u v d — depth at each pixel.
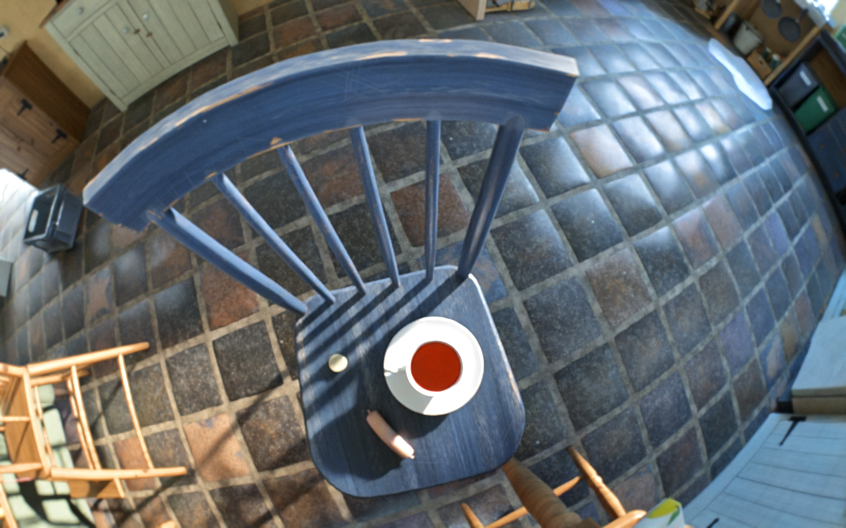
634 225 1.116
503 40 1.380
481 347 0.553
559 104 0.220
